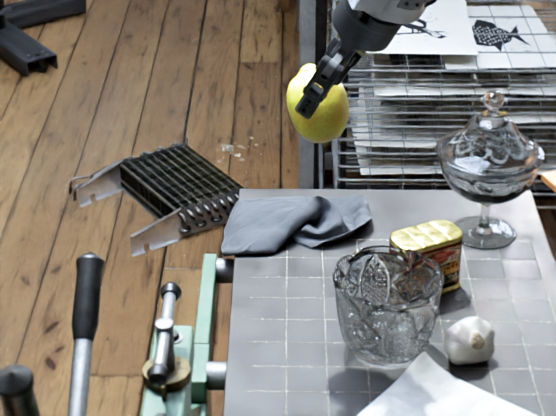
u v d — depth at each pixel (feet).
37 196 12.248
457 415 4.963
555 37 10.607
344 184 9.656
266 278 5.851
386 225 6.263
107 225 11.752
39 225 11.761
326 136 5.084
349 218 6.309
